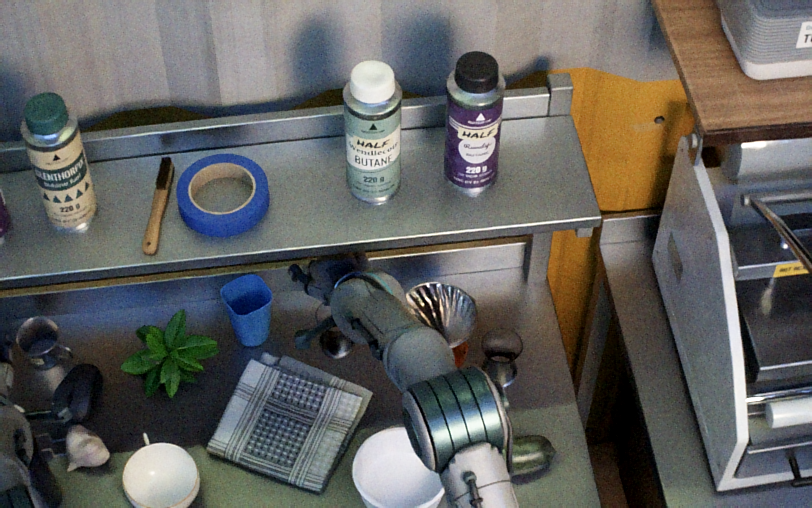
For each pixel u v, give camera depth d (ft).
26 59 5.509
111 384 6.551
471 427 4.430
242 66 5.726
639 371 6.489
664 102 6.245
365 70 5.225
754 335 5.812
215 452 6.278
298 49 5.768
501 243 6.814
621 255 6.896
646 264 6.863
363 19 5.767
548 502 6.188
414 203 5.652
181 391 6.532
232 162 5.674
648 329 6.631
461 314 6.547
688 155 6.009
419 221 5.597
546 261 6.792
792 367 5.737
